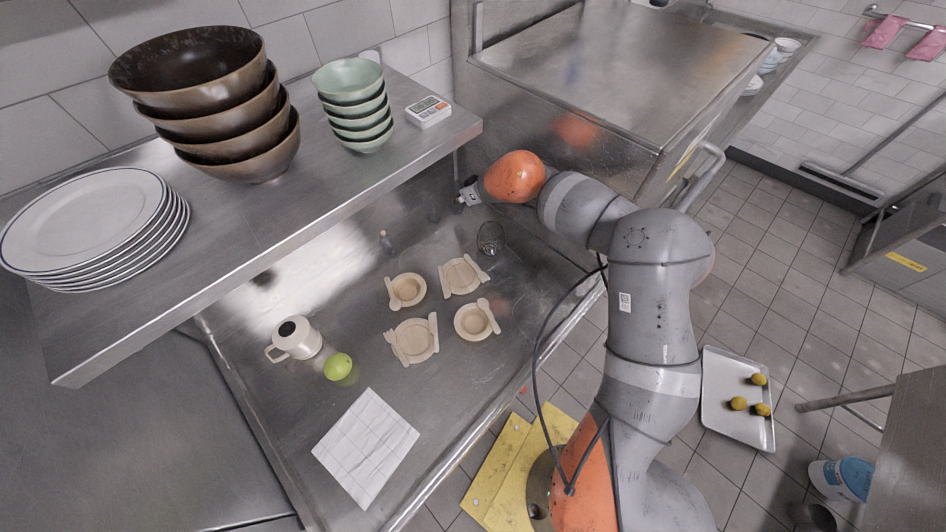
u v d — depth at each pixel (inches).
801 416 61.12
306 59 26.41
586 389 64.22
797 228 86.83
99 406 17.72
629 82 30.52
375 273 41.04
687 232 18.34
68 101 18.83
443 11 32.75
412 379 33.64
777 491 54.70
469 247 43.21
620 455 18.14
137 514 15.25
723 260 81.24
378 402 32.20
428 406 32.16
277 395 32.88
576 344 69.40
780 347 68.61
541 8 38.54
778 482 55.40
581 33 36.64
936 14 63.44
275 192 21.25
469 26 32.56
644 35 36.19
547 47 34.76
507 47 34.85
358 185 21.55
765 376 64.27
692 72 31.46
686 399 18.13
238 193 21.23
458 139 25.01
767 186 95.95
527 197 31.33
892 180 80.69
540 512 30.23
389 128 23.49
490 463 56.92
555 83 30.55
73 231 16.84
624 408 18.89
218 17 21.26
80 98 19.08
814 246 83.41
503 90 32.95
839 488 51.22
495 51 34.35
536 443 34.30
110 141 21.04
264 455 29.34
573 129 29.73
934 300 71.66
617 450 18.28
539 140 33.45
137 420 19.35
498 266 41.46
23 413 14.06
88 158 20.78
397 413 31.76
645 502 17.54
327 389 33.16
